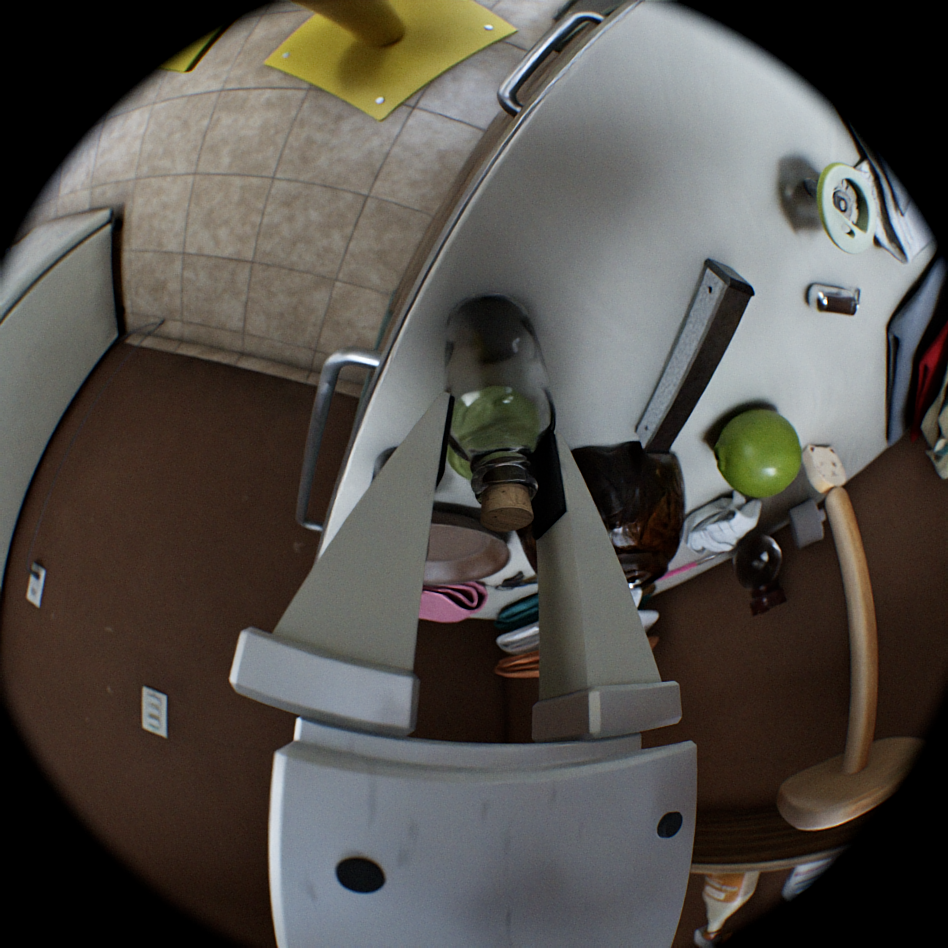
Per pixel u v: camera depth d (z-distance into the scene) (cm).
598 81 5.5
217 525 80.7
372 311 103.7
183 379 92.8
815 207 6.7
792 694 29.2
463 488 27.8
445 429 10.0
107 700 37.7
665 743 46.1
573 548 9.1
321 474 104.9
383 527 7.3
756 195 8.0
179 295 81.3
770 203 8.0
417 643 92.8
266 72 25.9
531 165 9.4
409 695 5.1
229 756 51.4
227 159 47.5
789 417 20.4
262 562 83.2
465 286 14.3
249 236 72.5
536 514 11.2
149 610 58.8
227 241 71.4
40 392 37.9
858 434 21.1
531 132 8.1
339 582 6.2
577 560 8.8
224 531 81.1
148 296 76.1
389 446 23.4
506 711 91.8
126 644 49.9
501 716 90.9
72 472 55.8
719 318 12.4
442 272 13.7
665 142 7.4
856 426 20.2
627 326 15.8
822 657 27.0
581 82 5.7
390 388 19.3
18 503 32.5
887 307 8.8
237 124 38.4
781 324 13.8
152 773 34.7
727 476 19.9
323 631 5.5
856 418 19.2
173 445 82.2
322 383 28.9
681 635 53.2
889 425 18.2
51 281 24.9
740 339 15.4
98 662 41.3
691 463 25.7
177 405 88.0
